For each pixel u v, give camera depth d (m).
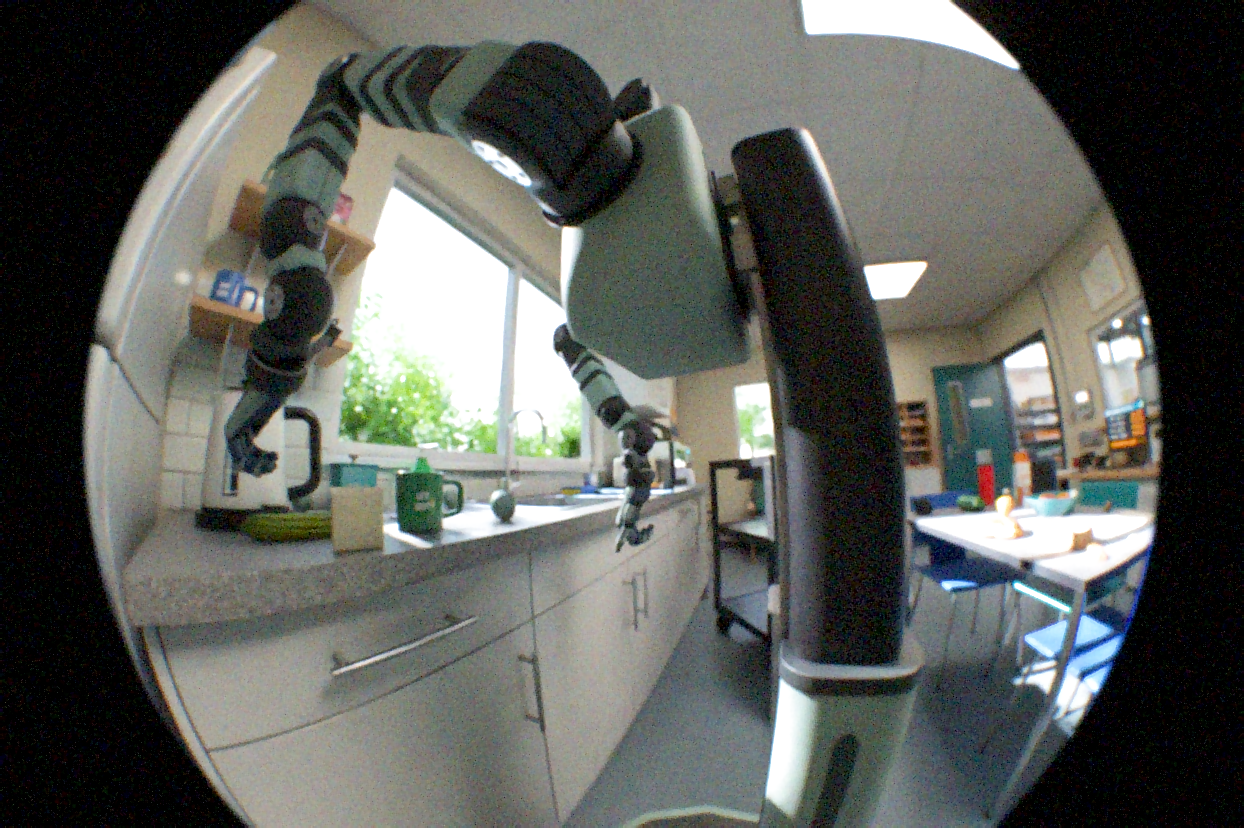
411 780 0.262
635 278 0.250
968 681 0.757
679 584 1.530
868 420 0.185
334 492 0.285
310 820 0.119
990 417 2.552
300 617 0.221
